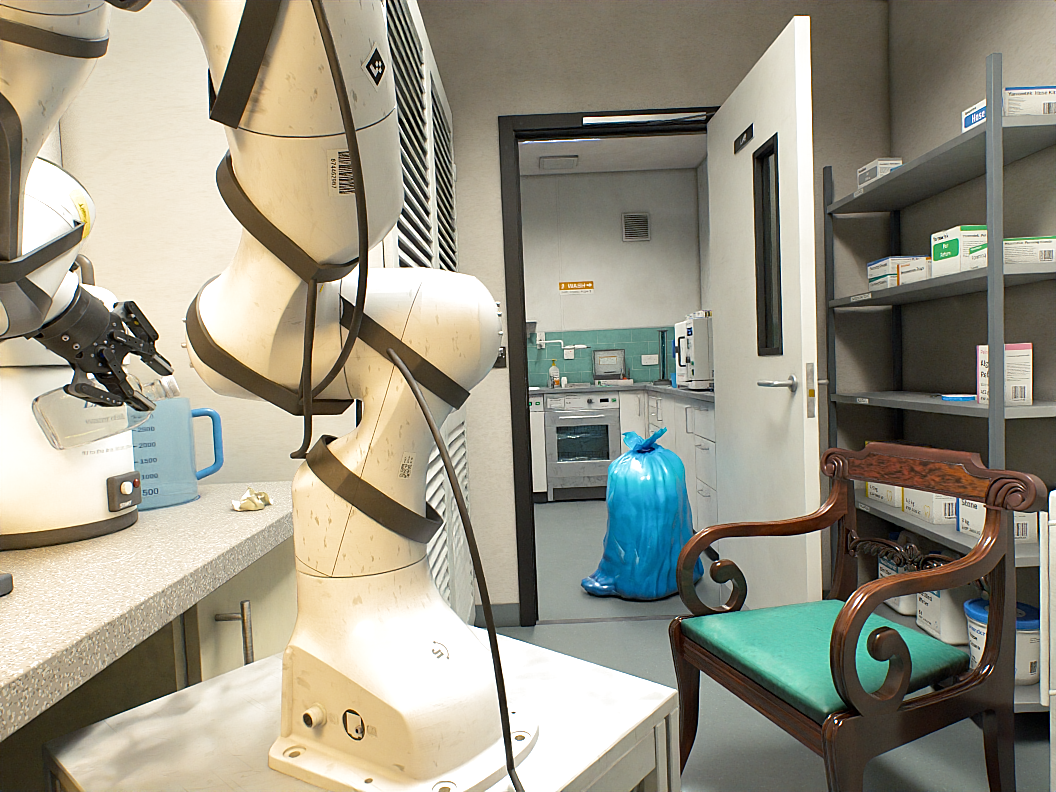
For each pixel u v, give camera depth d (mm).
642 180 5763
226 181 435
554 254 5794
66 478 858
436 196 2083
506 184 2728
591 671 646
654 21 2709
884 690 1259
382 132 419
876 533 2812
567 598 3141
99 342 774
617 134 2778
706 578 3343
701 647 1586
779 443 2124
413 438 535
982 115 1845
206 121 1331
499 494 2805
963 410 1883
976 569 1339
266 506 1054
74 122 1331
